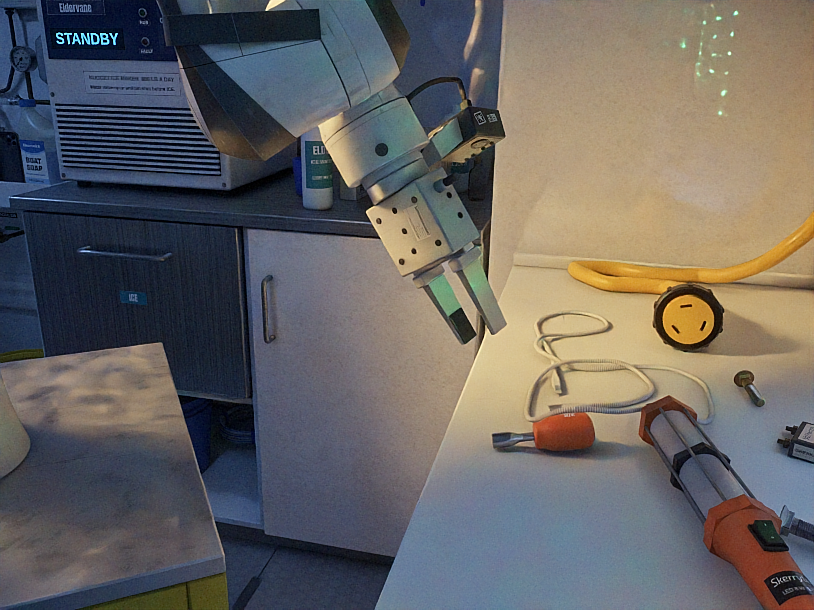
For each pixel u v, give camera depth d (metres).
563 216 1.333
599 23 1.218
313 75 0.552
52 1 1.646
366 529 1.737
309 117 0.575
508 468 0.687
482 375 0.884
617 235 1.320
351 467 1.692
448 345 1.534
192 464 0.630
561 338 1.002
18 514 0.559
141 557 0.514
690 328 0.940
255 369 1.673
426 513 0.619
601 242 1.331
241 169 1.735
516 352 0.953
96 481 0.603
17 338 2.582
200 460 2.024
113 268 1.680
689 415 0.694
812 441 0.705
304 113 0.569
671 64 1.211
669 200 1.280
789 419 0.788
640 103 1.242
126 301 1.699
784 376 0.893
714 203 1.263
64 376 0.793
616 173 1.287
